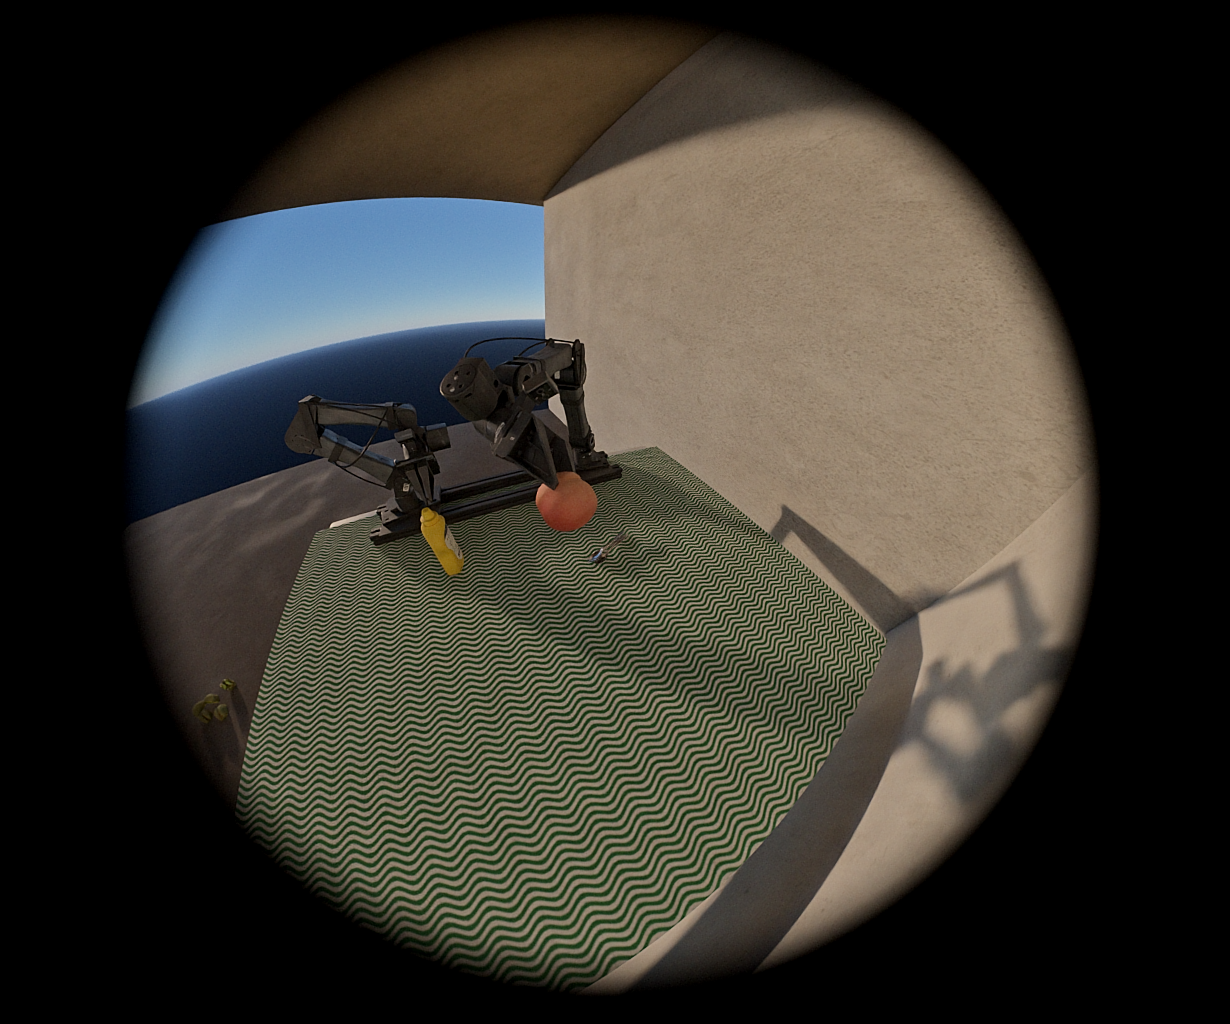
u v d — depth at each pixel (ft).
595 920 0.500
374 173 3.663
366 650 1.303
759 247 2.480
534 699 1.280
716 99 1.723
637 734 1.170
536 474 1.013
